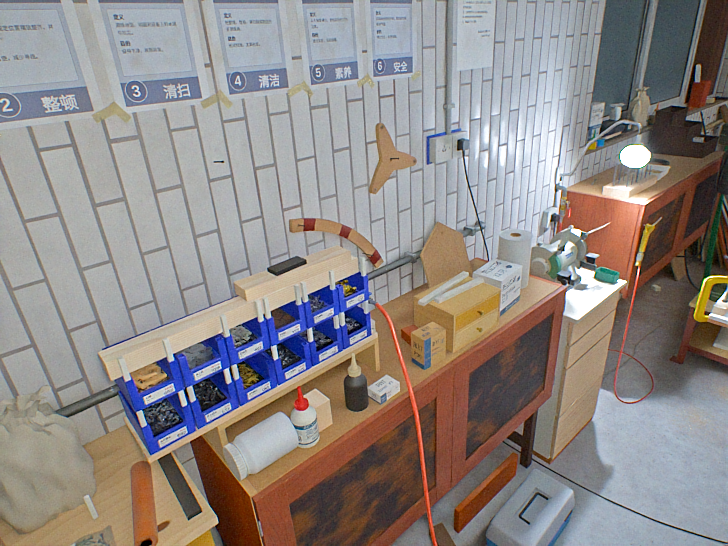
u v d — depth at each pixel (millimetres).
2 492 876
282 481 1058
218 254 1247
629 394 2627
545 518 1788
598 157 2598
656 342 3043
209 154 1153
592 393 2316
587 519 1971
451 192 1828
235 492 1123
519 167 2096
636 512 1980
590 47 2198
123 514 970
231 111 1158
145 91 1018
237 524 1234
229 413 1077
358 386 1207
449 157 1694
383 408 1250
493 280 1579
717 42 3646
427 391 1344
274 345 1110
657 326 3204
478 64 1710
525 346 1709
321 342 1248
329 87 1324
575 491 2095
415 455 1418
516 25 1791
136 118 1024
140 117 1028
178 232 1159
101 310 1092
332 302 1226
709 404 2522
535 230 2364
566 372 1987
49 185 955
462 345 1472
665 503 2016
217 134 1152
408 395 1291
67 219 992
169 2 999
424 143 1646
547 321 1774
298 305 1123
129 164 1041
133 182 1057
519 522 1780
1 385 1002
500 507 2046
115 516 967
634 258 2266
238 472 1029
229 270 1282
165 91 1044
